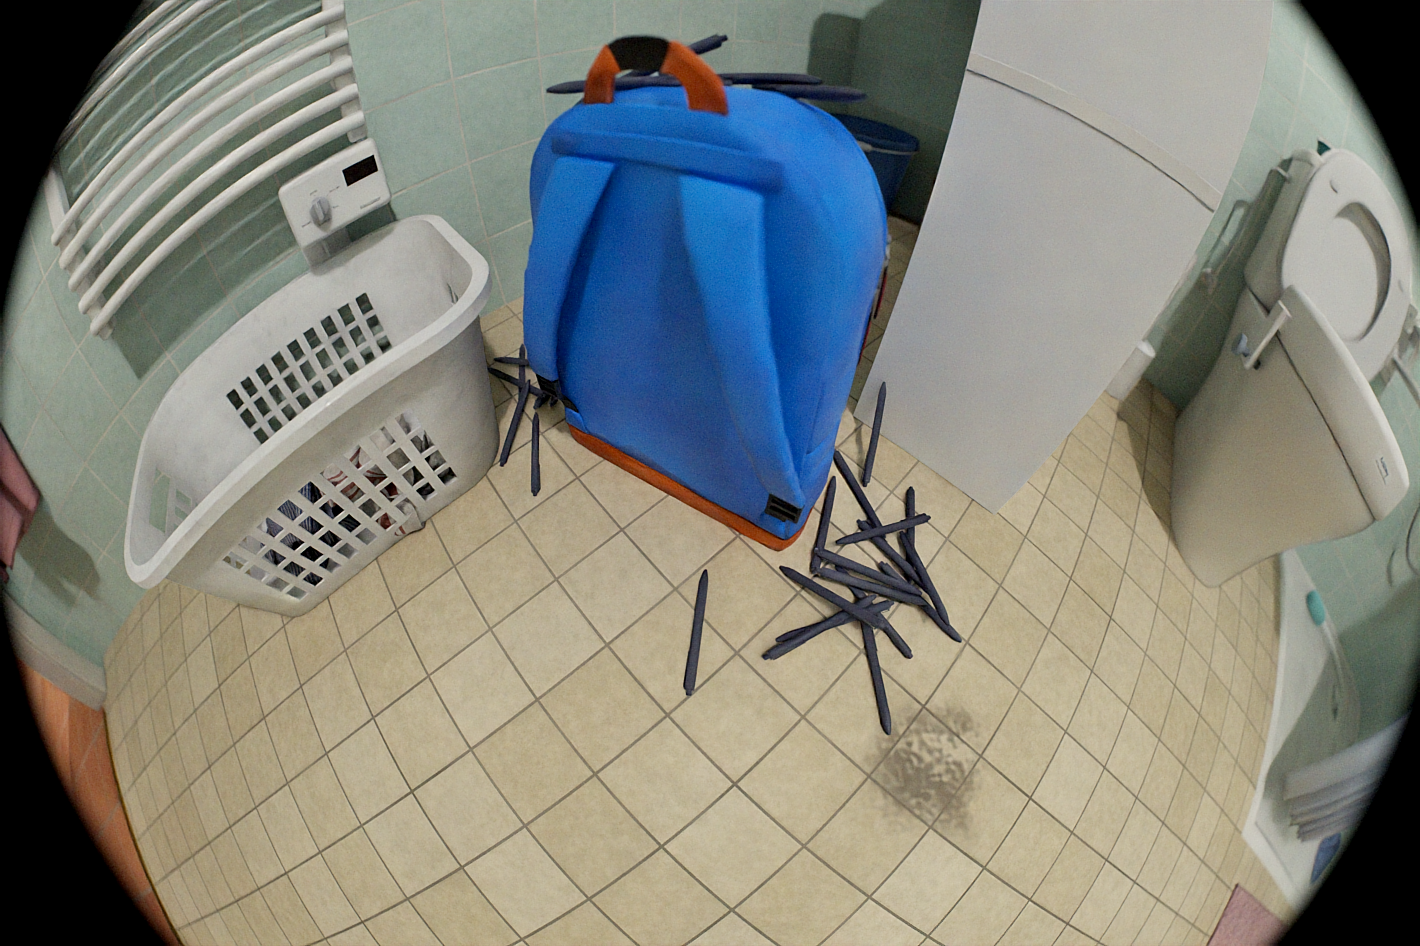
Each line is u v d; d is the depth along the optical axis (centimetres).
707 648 46.1
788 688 43.9
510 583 48.7
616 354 42.3
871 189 25.9
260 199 32.3
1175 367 74.3
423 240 51.5
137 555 17.5
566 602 48.0
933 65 79.6
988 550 54.2
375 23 28.0
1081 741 37.7
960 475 58.1
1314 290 23.6
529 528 53.1
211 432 38.2
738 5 62.8
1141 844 26.2
